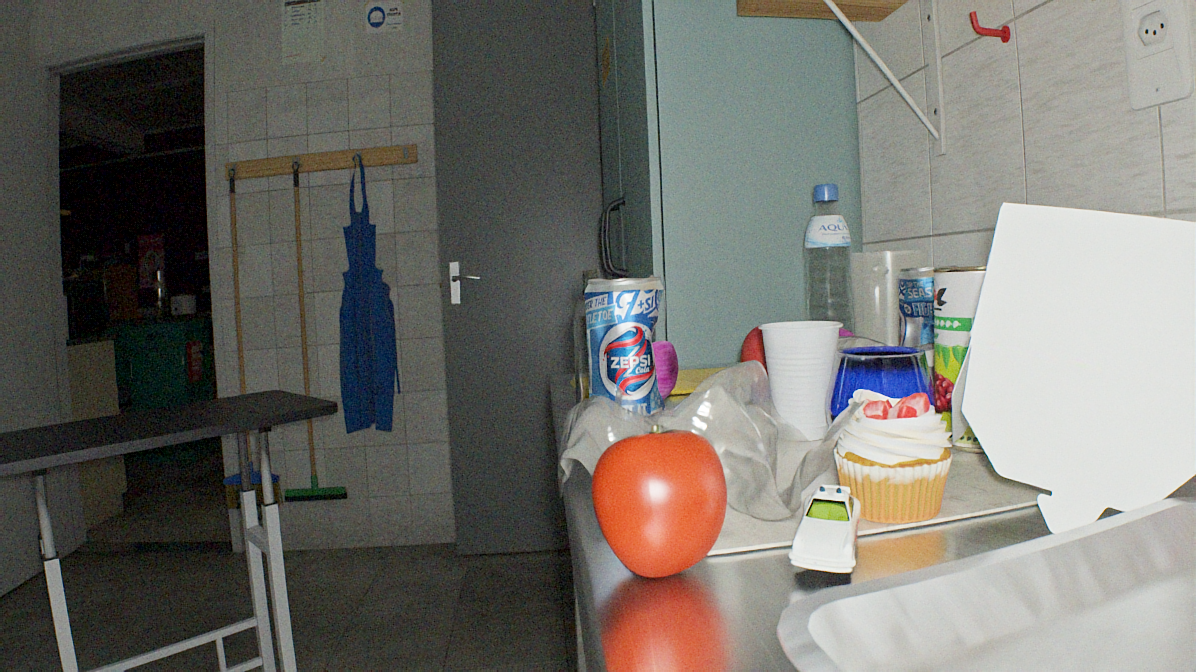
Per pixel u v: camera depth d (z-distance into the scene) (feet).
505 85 9.029
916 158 2.973
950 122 2.672
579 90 9.054
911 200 3.046
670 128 3.461
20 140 8.429
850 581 0.910
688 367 3.299
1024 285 1.019
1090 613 0.695
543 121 9.072
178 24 9.214
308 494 9.640
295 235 9.563
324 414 4.826
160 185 26.986
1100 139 1.811
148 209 27.007
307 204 9.548
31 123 8.683
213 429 4.204
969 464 1.347
